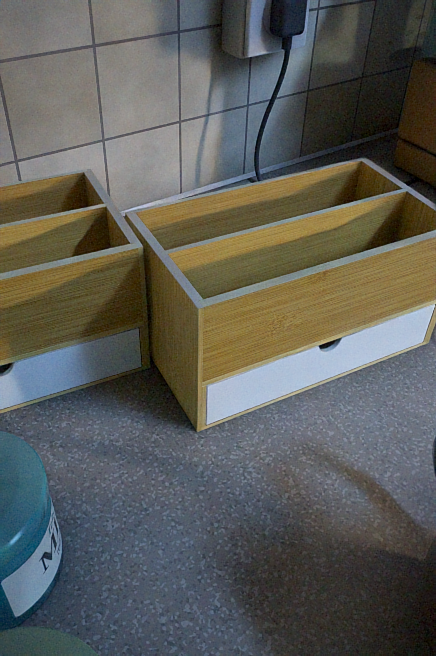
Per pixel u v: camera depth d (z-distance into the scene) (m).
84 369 0.525
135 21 0.629
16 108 0.609
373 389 0.548
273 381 0.513
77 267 0.458
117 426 0.508
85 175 0.559
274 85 0.780
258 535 0.437
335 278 0.469
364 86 0.874
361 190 0.610
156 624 0.388
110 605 0.397
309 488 0.468
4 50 0.573
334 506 0.457
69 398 0.529
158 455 0.487
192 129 0.745
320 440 0.503
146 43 0.649
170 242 0.547
